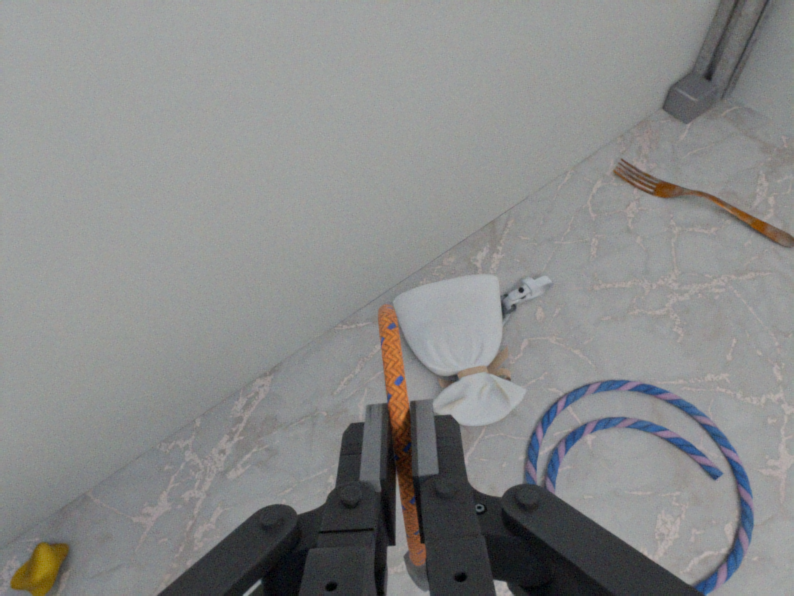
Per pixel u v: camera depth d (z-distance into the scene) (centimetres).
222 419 57.2
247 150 39.8
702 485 51.3
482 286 58.6
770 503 50.2
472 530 13.5
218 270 45.7
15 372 40.1
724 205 65.0
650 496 51.1
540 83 55.6
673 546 48.9
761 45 69.5
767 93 72.0
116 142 33.7
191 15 31.6
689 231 65.4
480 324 56.5
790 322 58.9
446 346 56.1
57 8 27.5
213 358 52.7
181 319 46.8
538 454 53.1
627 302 61.2
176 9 30.9
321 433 55.8
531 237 66.2
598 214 67.4
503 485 52.3
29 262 35.3
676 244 64.6
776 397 55.0
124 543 51.7
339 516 14.3
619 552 12.5
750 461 52.1
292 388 58.4
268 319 53.9
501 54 49.4
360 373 58.8
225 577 13.0
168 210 39.1
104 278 39.6
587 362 58.0
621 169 69.5
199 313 47.7
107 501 53.7
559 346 59.1
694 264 63.1
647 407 55.3
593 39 56.2
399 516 51.5
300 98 39.7
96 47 29.7
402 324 58.8
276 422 56.7
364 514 14.3
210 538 51.5
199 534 51.7
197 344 50.1
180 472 54.7
